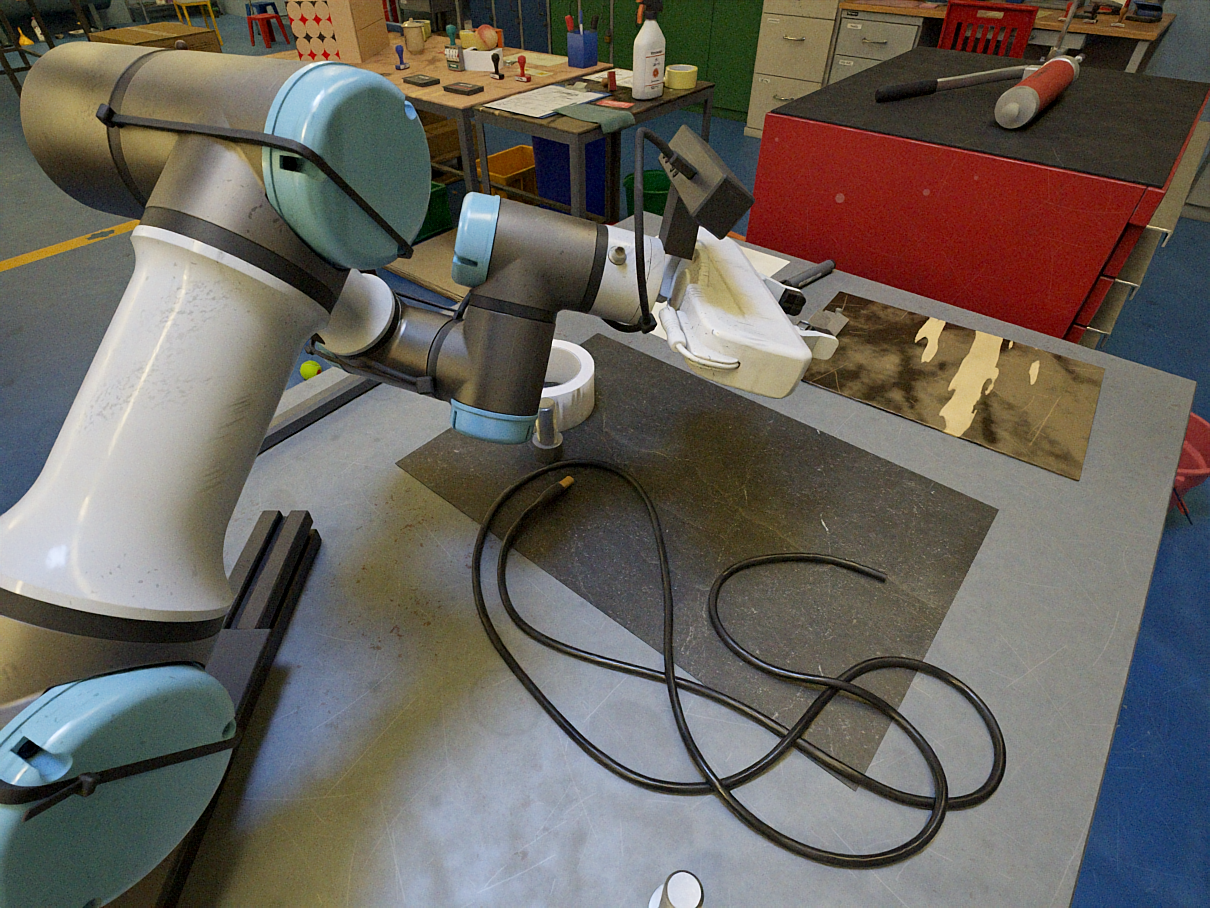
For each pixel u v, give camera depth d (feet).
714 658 1.545
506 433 1.446
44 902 0.646
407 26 7.602
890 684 1.488
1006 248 2.973
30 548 0.675
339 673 1.531
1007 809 1.286
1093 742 1.383
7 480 5.838
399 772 1.359
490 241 1.322
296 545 1.679
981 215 2.970
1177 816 3.623
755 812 1.291
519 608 1.662
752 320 1.354
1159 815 3.630
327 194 0.747
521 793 1.325
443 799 1.318
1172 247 9.163
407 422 2.237
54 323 7.951
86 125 0.835
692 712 1.449
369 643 1.591
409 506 1.937
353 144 0.760
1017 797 1.303
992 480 1.987
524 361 1.410
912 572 1.726
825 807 1.296
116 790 0.689
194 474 0.755
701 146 1.326
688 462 2.061
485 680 1.514
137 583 0.709
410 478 2.028
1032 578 1.709
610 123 5.539
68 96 0.842
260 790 1.334
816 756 1.353
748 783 1.333
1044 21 9.235
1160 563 4.965
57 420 6.491
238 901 1.186
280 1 24.608
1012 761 1.356
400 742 1.406
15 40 19.435
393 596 1.695
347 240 0.795
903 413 2.222
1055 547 1.786
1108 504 1.905
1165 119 3.198
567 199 9.312
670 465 2.052
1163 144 2.898
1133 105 3.396
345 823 1.285
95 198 0.931
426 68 7.247
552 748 1.393
